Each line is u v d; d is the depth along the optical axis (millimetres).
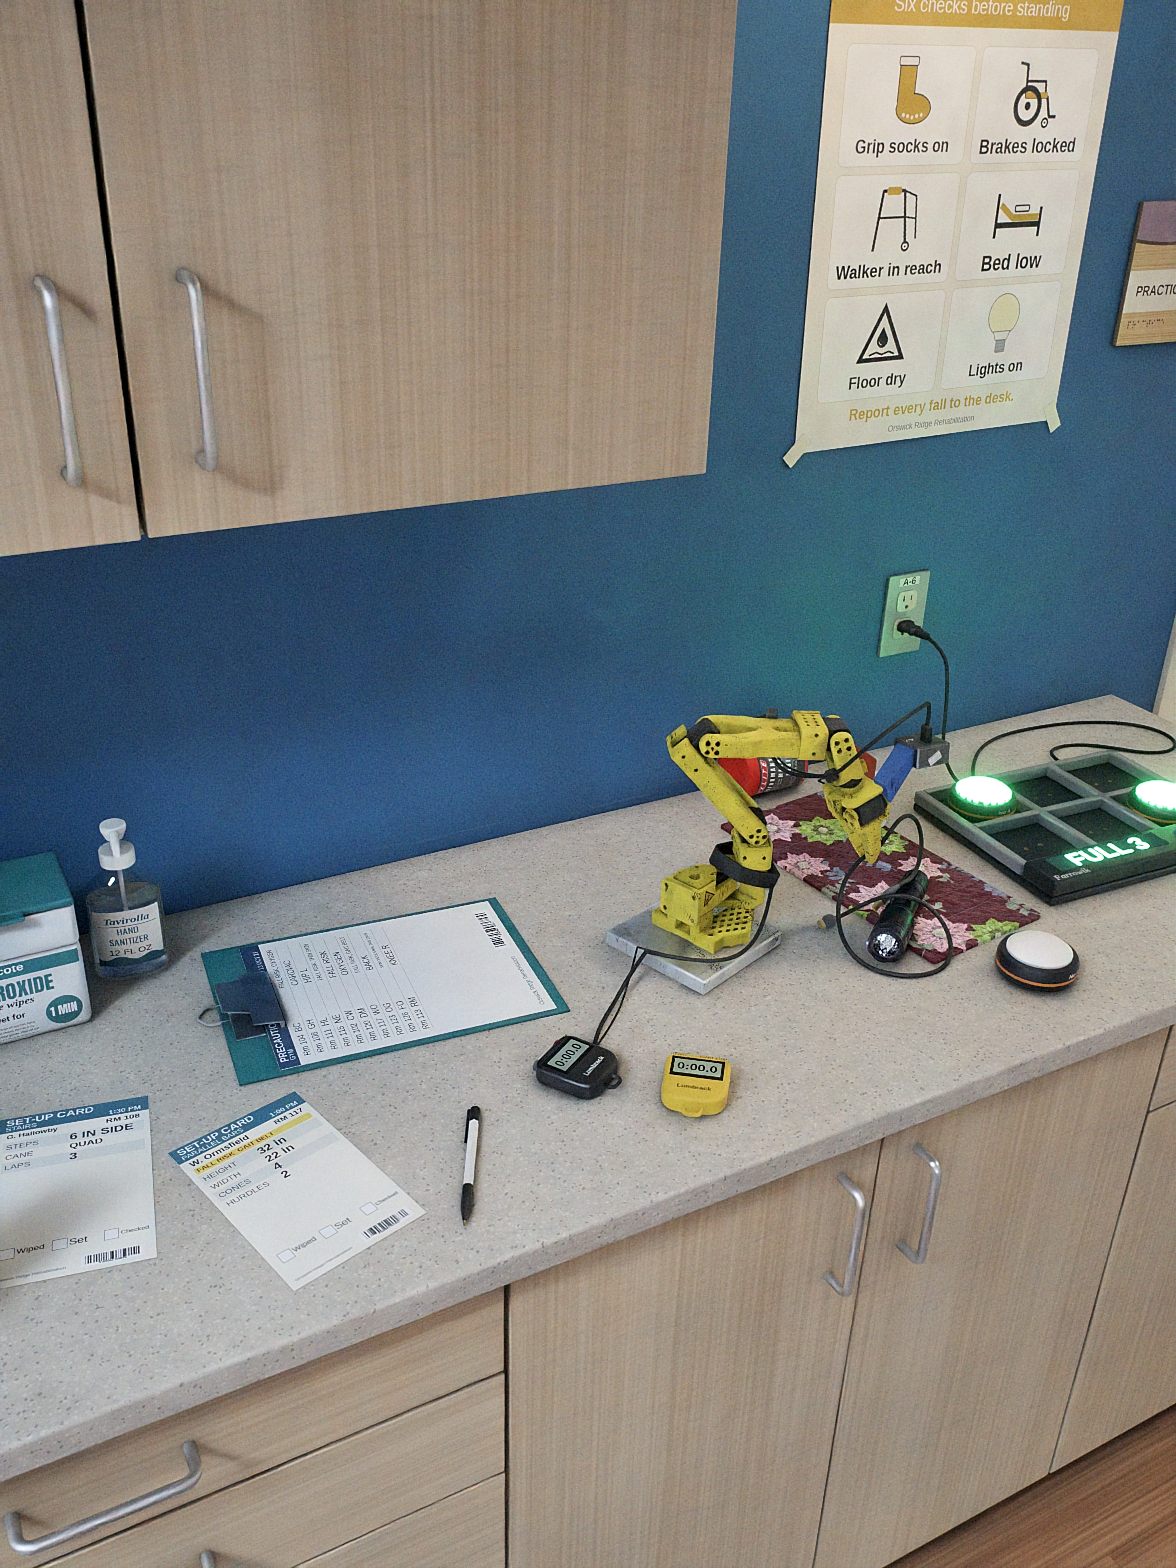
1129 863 1634
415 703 1581
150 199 941
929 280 1677
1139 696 2220
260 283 998
